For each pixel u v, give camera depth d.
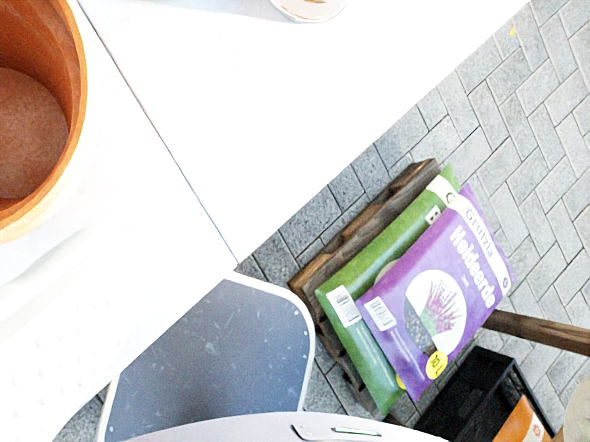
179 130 0.336
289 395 1.020
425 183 1.303
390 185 1.386
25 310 0.054
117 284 0.074
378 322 1.049
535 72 1.641
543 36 1.651
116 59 0.320
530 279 1.634
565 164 1.695
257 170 0.359
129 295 0.080
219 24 0.348
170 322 0.335
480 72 1.546
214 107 0.346
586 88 1.727
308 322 1.038
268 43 0.362
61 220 0.308
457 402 1.498
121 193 0.322
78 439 1.085
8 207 0.228
